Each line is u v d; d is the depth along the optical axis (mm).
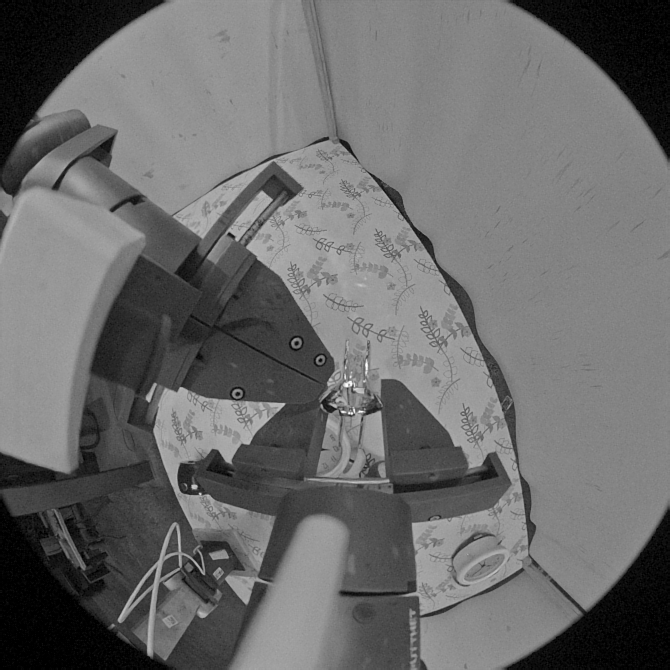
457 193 250
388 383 149
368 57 169
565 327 158
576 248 116
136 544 889
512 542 233
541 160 101
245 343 98
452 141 190
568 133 58
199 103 269
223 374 94
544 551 168
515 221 180
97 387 1297
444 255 353
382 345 367
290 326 105
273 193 95
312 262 417
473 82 98
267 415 363
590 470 117
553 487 179
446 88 128
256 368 101
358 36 134
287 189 85
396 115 254
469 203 228
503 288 260
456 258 328
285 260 426
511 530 244
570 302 140
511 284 239
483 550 210
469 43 56
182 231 67
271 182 86
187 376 85
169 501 1004
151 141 280
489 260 265
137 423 76
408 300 378
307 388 120
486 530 258
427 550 267
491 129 128
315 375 120
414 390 345
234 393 98
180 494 341
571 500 135
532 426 256
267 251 437
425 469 75
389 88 208
